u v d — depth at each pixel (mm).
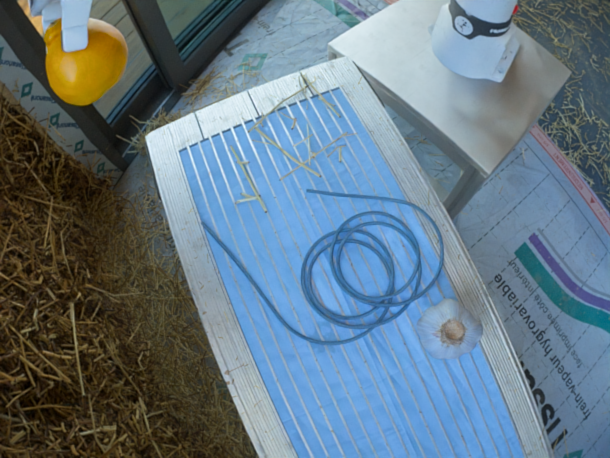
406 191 444
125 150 1063
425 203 438
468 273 410
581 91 1080
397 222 432
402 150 461
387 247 423
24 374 376
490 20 539
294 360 390
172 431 662
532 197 960
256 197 444
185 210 449
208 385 842
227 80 1123
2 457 225
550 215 940
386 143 465
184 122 490
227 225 440
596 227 922
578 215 937
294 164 460
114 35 247
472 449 346
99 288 782
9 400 341
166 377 844
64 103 716
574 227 926
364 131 471
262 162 463
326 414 370
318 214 439
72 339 538
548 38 1165
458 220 948
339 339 394
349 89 493
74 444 381
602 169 980
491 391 366
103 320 765
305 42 1160
